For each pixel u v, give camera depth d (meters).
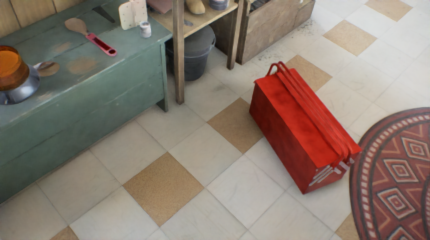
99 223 1.322
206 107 1.690
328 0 2.287
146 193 1.404
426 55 2.015
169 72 1.817
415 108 1.758
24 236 1.277
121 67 1.270
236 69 1.859
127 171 1.458
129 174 1.450
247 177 1.473
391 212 1.413
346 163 1.315
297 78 1.545
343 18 2.180
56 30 1.279
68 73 1.156
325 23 2.140
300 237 1.334
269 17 1.785
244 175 1.478
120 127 1.590
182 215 1.358
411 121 1.706
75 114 1.245
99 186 1.411
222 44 1.895
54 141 1.250
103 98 1.298
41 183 1.405
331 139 1.355
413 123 1.699
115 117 1.413
